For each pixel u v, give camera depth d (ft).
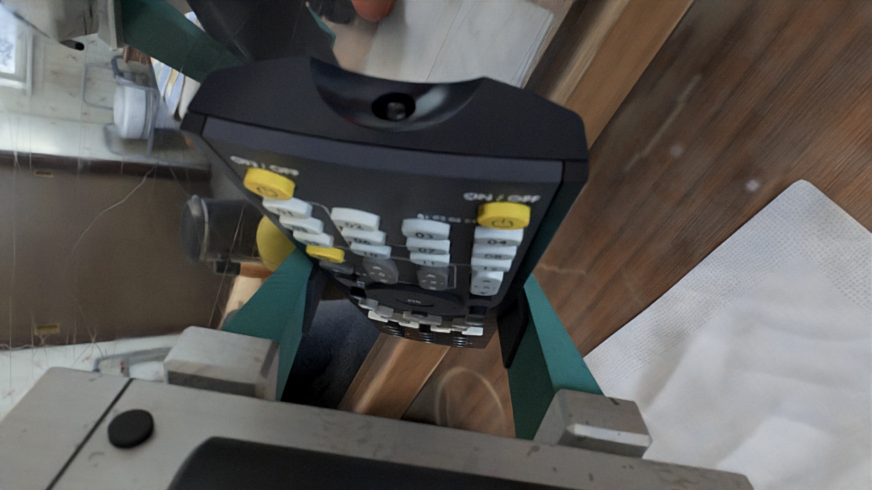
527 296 0.475
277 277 0.414
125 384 0.269
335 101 0.229
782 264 0.766
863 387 0.690
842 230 0.711
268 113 0.222
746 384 0.801
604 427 0.329
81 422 0.246
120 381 0.270
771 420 0.773
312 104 0.223
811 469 0.733
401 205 0.248
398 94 0.246
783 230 0.766
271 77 0.229
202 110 0.224
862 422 0.690
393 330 0.683
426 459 0.271
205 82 0.229
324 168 0.221
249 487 0.193
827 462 0.719
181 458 0.242
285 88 0.226
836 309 0.714
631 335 0.953
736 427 0.811
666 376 0.900
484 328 0.617
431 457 0.272
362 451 0.266
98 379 0.268
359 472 0.213
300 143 0.217
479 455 0.280
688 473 0.302
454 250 0.310
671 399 0.892
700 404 0.854
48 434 0.237
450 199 0.233
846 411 0.703
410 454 0.271
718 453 0.831
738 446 0.808
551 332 0.432
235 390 0.307
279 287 0.403
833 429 0.714
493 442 0.290
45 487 0.217
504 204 0.232
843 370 0.707
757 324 0.790
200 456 0.202
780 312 0.767
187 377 0.301
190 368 0.300
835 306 0.715
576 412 0.335
